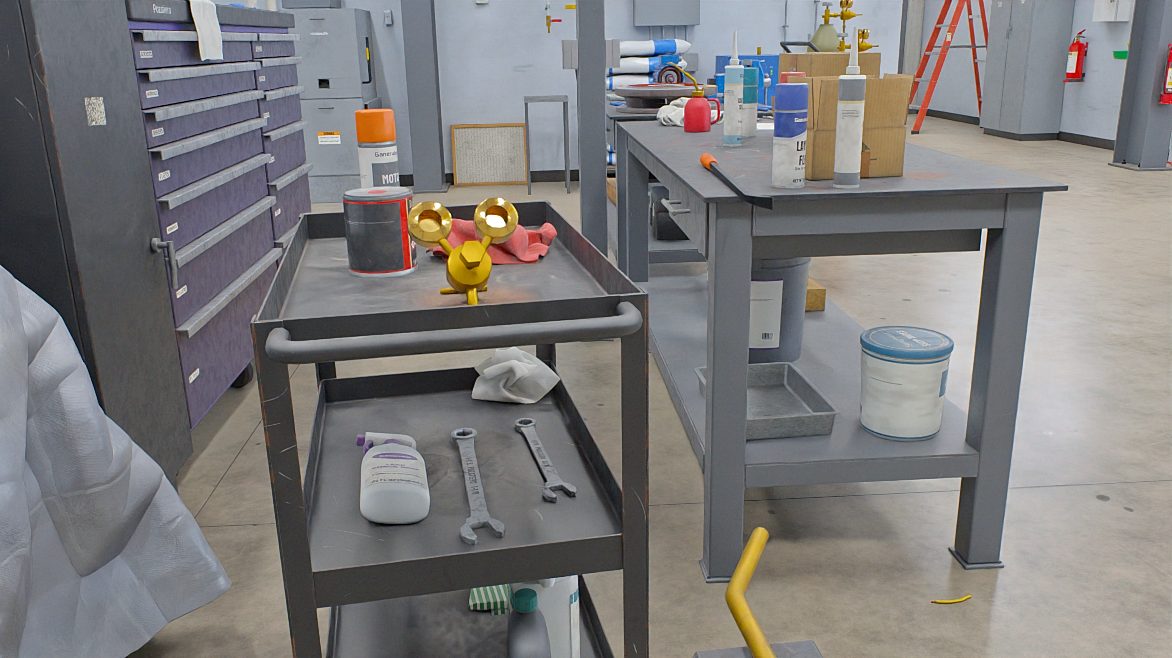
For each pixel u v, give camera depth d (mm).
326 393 1839
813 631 1922
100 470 1660
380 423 1744
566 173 7684
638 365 1169
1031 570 2120
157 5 2371
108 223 2010
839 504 2437
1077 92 9824
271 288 1212
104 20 2028
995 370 1998
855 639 1893
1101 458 2663
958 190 1850
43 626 1595
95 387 1945
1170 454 2678
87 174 1922
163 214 2384
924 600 2018
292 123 3759
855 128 1848
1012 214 1902
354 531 1360
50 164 1812
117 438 1739
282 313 1279
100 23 2008
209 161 2748
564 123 7567
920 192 1846
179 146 2440
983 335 2015
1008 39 10277
